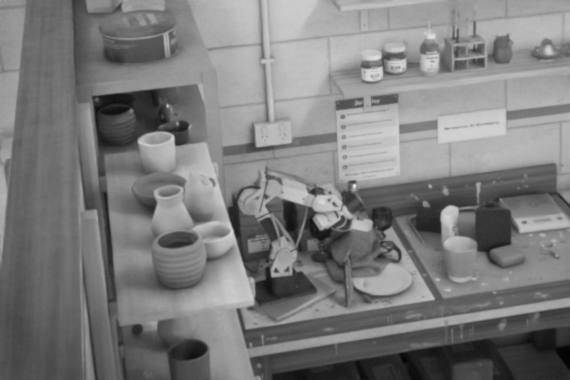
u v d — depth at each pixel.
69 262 1.802
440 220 3.800
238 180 3.803
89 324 2.165
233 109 3.719
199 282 2.169
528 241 3.743
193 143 2.957
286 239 3.443
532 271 3.562
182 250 2.118
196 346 2.246
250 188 3.361
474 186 3.980
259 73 3.699
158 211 2.290
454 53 3.732
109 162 2.713
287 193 3.359
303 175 3.849
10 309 1.679
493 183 3.992
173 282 2.137
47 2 3.218
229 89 3.695
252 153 3.783
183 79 2.778
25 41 2.887
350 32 3.723
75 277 1.757
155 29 2.838
